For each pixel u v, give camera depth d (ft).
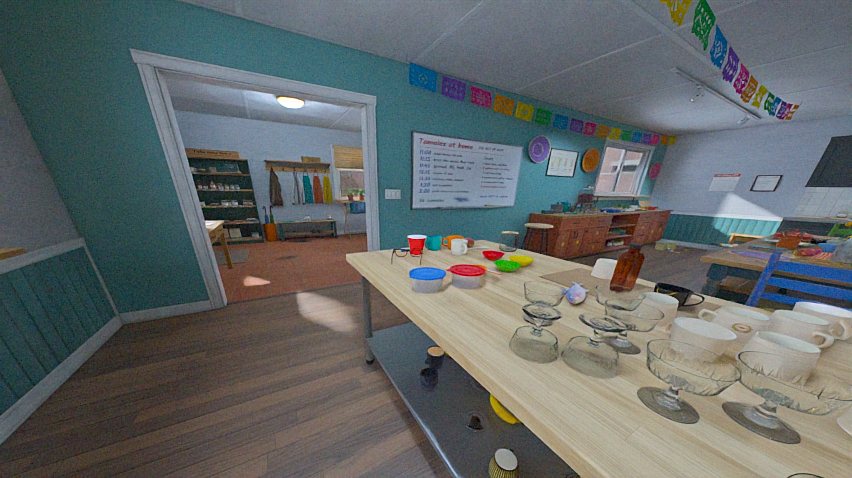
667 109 10.950
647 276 10.351
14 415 3.524
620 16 5.201
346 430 3.571
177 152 5.624
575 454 1.103
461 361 1.757
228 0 4.952
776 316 1.933
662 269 11.333
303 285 8.756
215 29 5.334
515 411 1.379
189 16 5.108
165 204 5.844
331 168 16.546
